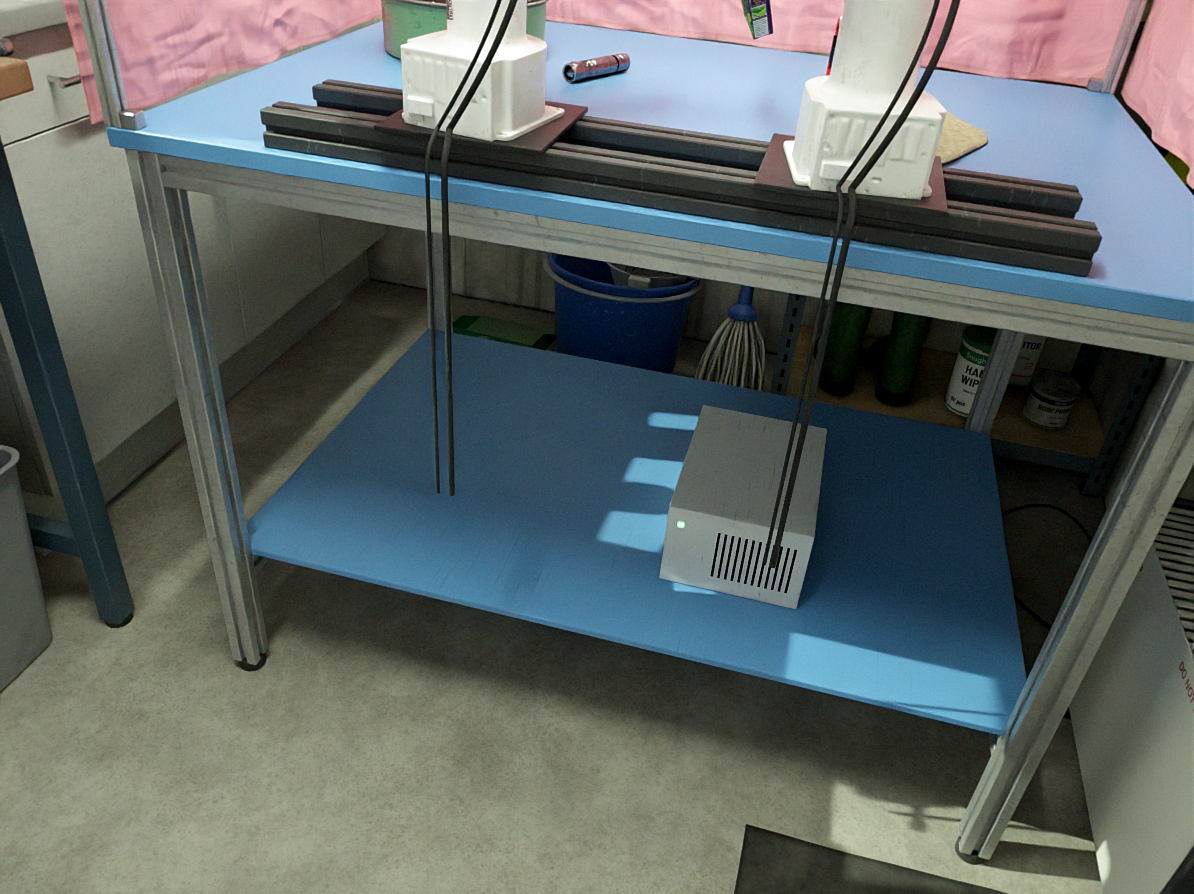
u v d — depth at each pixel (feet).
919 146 2.808
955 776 4.780
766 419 5.167
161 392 6.066
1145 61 4.665
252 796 4.419
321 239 7.637
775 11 5.253
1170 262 3.024
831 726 4.990
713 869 4.272
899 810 4.593
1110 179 3.722
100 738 4.624
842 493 5.427
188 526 5.956
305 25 4.629
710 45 5.312
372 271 9.043
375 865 4.179
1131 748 4.109
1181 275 2.939
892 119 2.771
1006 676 4.336
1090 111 4.631
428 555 4.751
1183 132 4.042
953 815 4.591
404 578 4.602
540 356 6.511
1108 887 4.052
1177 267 2.992
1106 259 3.008
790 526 4.404
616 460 5.546
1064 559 6.276
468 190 3.193
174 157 3.458
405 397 5.959
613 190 3.103
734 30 5.408
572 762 4.694
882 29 2.756
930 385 7.433
